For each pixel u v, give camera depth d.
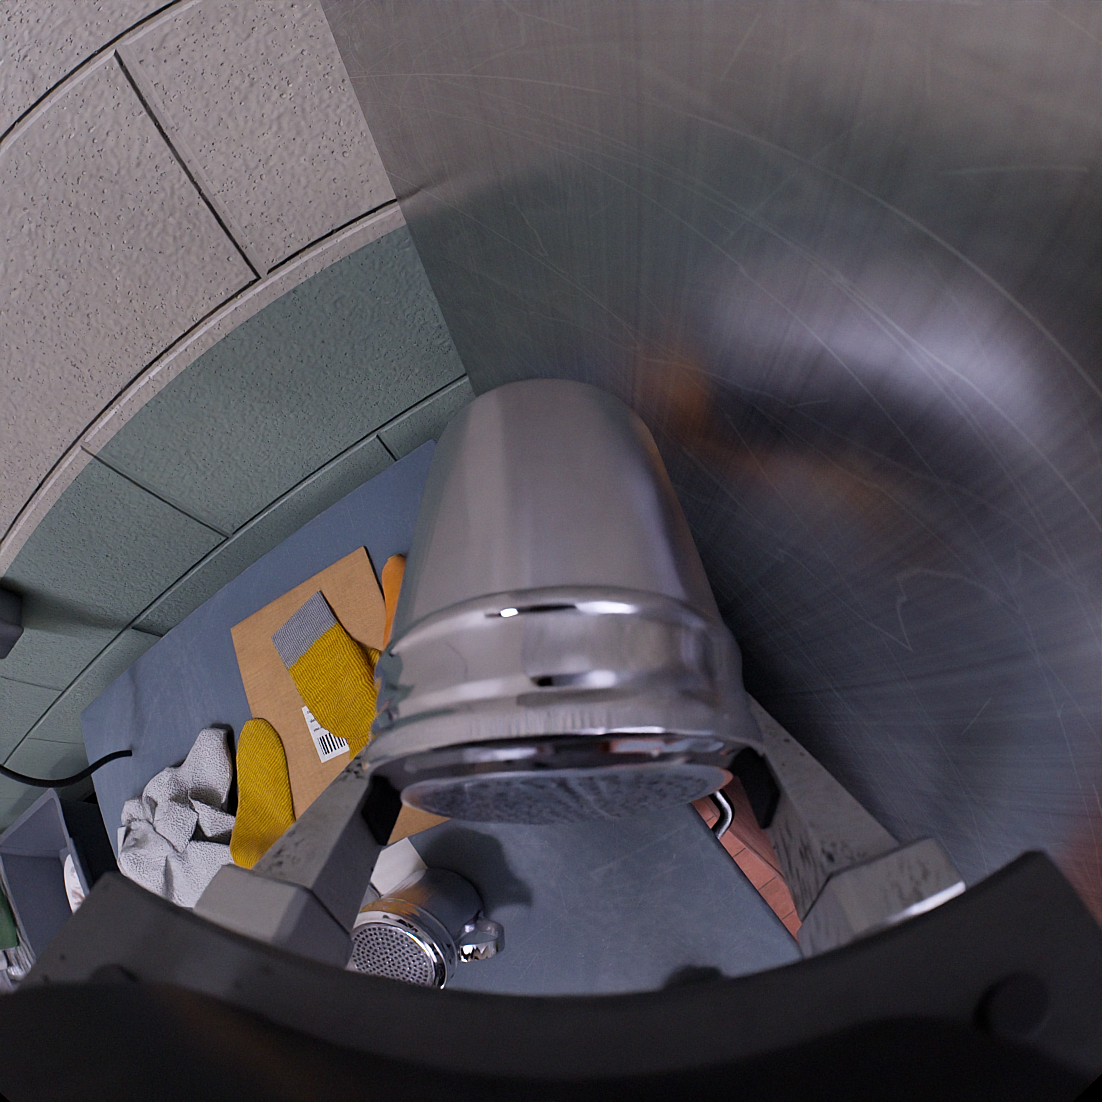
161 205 0.156
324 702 0.311
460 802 0.060
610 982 0.206
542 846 0.258
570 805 0.064
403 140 0.153
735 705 0.052
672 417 0.127
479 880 0.252
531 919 0.235
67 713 0.382
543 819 0.077
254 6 0.089
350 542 0.375
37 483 0.207
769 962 0.192
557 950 0.222
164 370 0.239
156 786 0.284
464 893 0.230
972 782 0.069
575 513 0.068
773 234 0.057
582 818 0.080
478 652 0.053
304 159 0.192
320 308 0.288
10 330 0.128
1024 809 0.050
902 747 0.097
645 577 0.062
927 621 0.071
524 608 0.054
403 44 0.090
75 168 0.098
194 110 0.123
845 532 0.085
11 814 0.387
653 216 0.078
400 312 0.335
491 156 0.110
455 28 0.069
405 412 0.430
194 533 0.366
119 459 0.256
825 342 0.062
